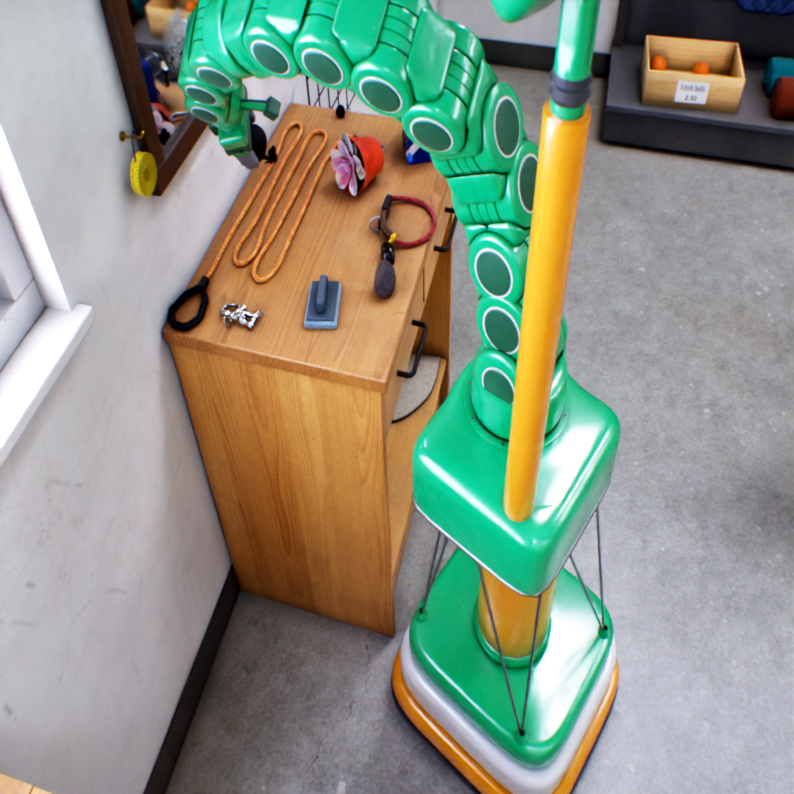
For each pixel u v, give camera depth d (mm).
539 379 951
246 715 1837
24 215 1071
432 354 2279
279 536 1801
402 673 1748
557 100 730
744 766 1727
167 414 1522
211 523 1807
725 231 2854
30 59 1015
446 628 1668
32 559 1162
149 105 1270
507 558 1169
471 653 1632
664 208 2950
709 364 2459
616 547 2074
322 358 1386
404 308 1457
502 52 3610
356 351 1393
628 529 2106
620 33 3337
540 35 3517
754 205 2941
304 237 1597
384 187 1692
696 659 1879
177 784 1749
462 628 1667
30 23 1007
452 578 1740
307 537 1766
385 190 1686
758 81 3161
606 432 1234
